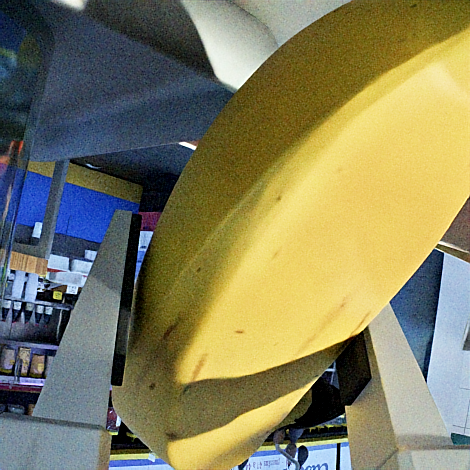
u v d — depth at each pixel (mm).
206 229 83
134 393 115
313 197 75
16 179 4541
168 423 114
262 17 136
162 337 96
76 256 4834
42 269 1253
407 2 73
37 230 4533
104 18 102
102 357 87
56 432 73
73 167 4905
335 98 71
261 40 132
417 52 68
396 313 1584
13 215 4532
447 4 69
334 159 73
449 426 1454
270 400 116
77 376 83
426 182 79
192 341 91
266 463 6190
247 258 80
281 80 81
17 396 4948
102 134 206
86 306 93
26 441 71
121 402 127
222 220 80
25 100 221
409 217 83
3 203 4469
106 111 207
